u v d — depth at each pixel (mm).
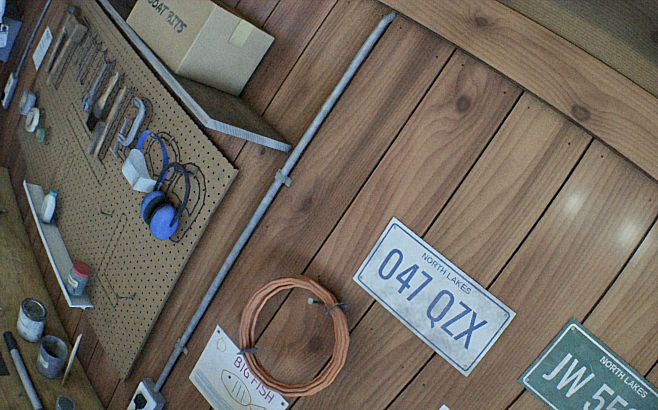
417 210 938
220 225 1163
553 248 808
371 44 1033
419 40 997
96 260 1373
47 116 1732
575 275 782
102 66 1542
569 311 774
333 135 1053
